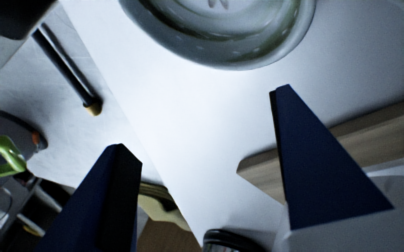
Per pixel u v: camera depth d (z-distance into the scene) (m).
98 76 0.476
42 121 0.659
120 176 0.107
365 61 0.195
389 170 0.228
